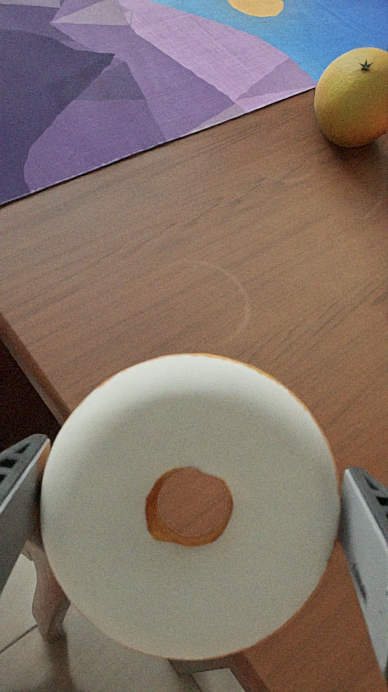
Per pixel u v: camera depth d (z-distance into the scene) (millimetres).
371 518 143
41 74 453
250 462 152
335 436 317
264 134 454
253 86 484
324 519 154
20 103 430
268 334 348
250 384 155
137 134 430
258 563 150
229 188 414
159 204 395
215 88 476
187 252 375
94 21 505
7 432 569
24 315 331
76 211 381
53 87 446
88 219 378
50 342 323
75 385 311
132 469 149
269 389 157
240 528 155
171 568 151
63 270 352
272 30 540
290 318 357
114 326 335
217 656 156
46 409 584
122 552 147
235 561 151
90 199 388
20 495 144
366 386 338
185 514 282
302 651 256
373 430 322
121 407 148
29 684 865
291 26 549
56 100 438
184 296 355
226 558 152
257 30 536
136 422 148
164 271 363
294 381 333
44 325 329
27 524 153
